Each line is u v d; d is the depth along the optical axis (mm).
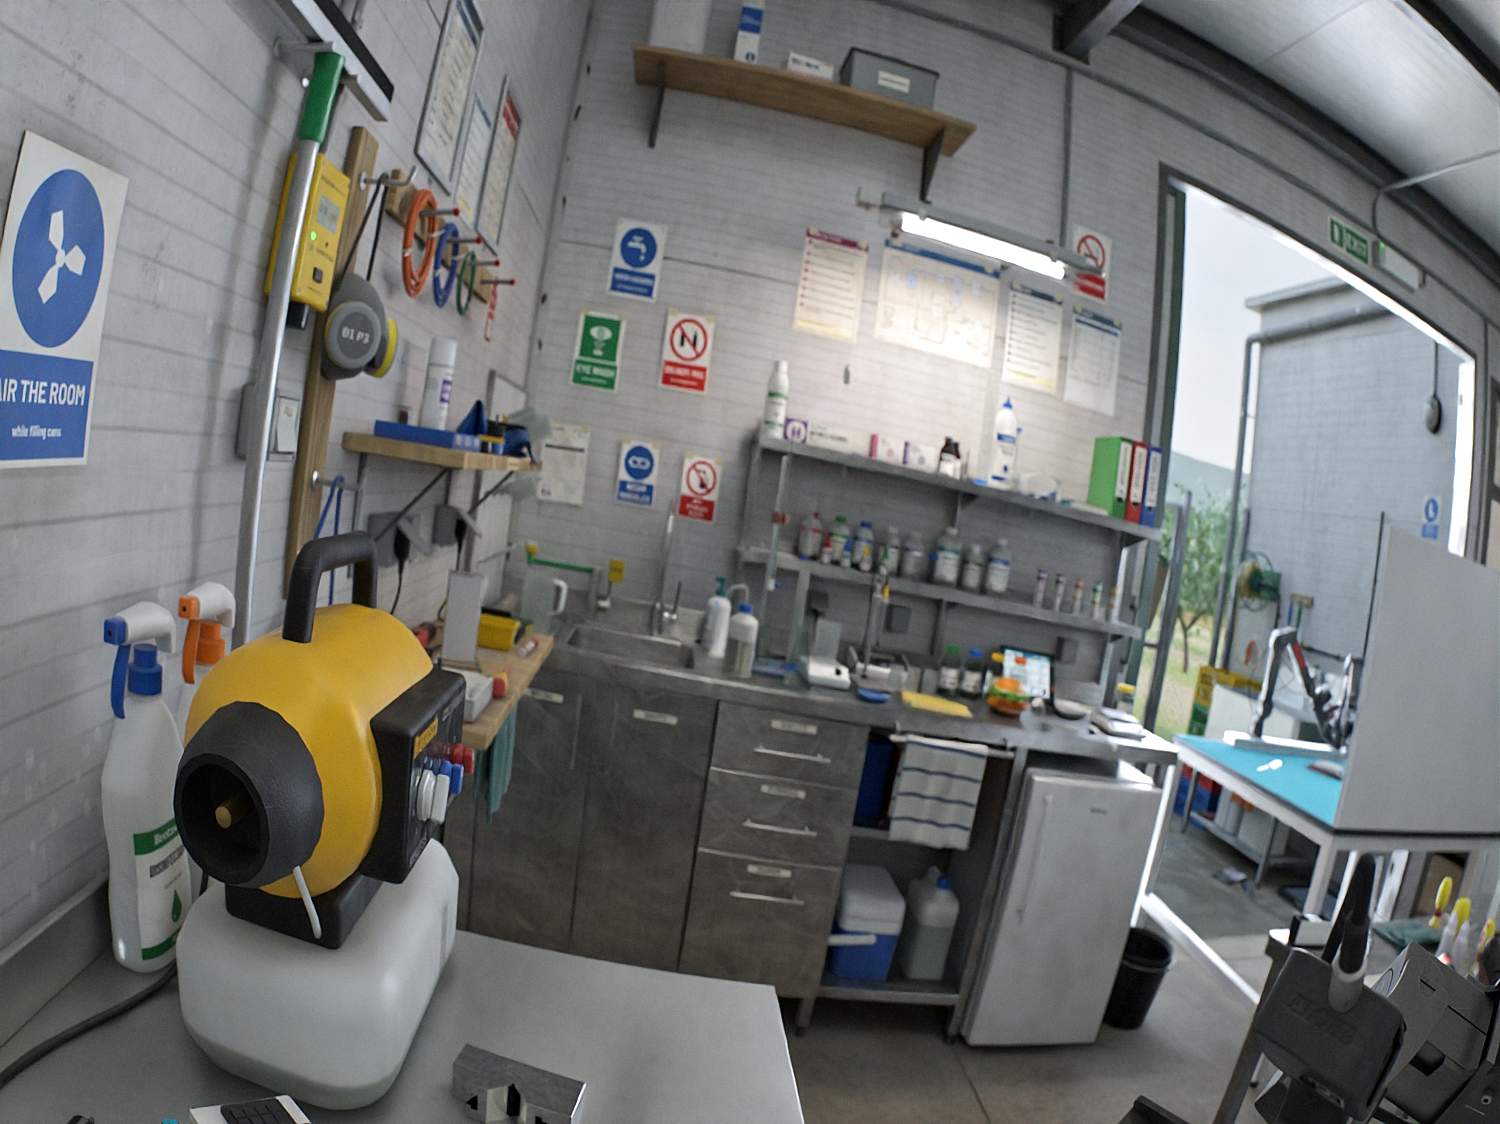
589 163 2619
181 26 560
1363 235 2717
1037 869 2245
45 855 539
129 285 592
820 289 2674
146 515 687
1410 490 3475
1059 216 2682
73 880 583
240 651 509
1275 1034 177
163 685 751
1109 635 2768
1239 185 2689
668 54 2351
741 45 2437
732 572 2746
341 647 564
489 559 2260
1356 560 3942
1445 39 1551
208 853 448
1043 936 2266
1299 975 181
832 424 2718
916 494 2746
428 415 1460
